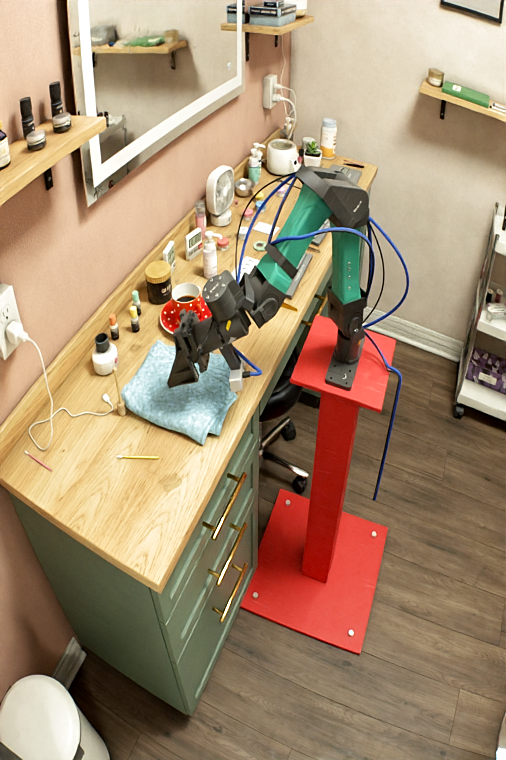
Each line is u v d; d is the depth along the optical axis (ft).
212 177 5.294
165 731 4.719
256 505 5.034
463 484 6.829
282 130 6.989
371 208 7.859
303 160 6.989
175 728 4.749
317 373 4.113
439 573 5.958
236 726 4.801
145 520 3.242
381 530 6.321
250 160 6.214
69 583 3.965
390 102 6.789
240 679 5.140
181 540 3.164
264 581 5.866
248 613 5.649
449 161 6.856
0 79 2.589
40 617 4.371
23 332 3.161
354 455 7.156
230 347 3.501
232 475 3.933
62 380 4.013
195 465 3.543
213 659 4.871
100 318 4.338
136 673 4.554
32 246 3.360
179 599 3.556
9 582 3.839
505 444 7.299
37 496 3.308
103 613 3.942
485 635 5.380
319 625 5.515
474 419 7.627
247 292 3.310
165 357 4.079
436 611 5.629
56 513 3.232
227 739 4.705
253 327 4.513
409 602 5.722
